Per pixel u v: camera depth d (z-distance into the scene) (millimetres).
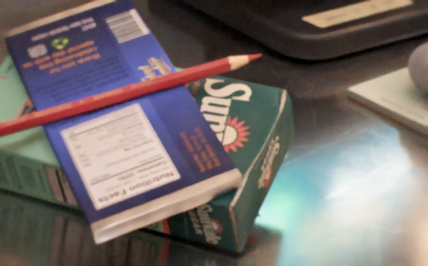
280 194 596
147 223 505
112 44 588
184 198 504
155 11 849
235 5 801
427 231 567
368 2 817
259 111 555
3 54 756
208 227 529
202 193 507
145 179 514
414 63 696
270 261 535
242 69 752
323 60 774
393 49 801
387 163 635
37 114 543
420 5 819
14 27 804
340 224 570
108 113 549
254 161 530
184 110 546
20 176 567
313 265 533
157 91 556
